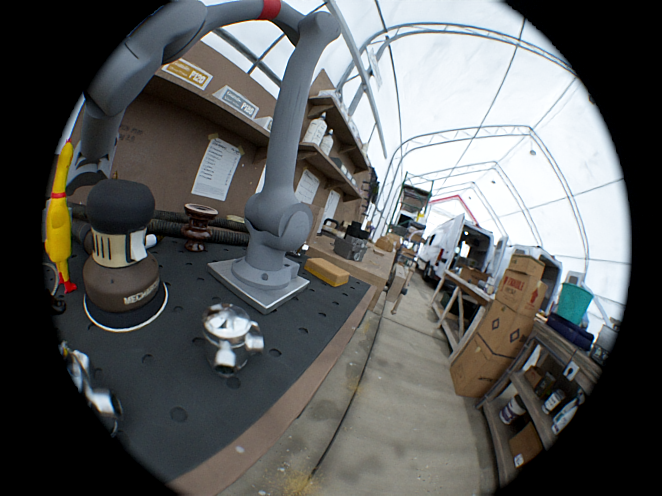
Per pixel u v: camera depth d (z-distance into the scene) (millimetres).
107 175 61
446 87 2128
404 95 2526
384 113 2697
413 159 5834
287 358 141
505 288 962
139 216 74
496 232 9691
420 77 1997
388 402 796
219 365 76
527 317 652
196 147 356
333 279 375
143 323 75
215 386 76
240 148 510
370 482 202
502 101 1889
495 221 9128
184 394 52
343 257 626
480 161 6015
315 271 402
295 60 137
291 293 253
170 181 324
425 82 2114
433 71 1759
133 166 188
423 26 762
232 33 265
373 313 2177
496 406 484
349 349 1321
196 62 166
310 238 640
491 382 712
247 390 87
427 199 5740
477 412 573
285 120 179
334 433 520
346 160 1324
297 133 199
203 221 255
